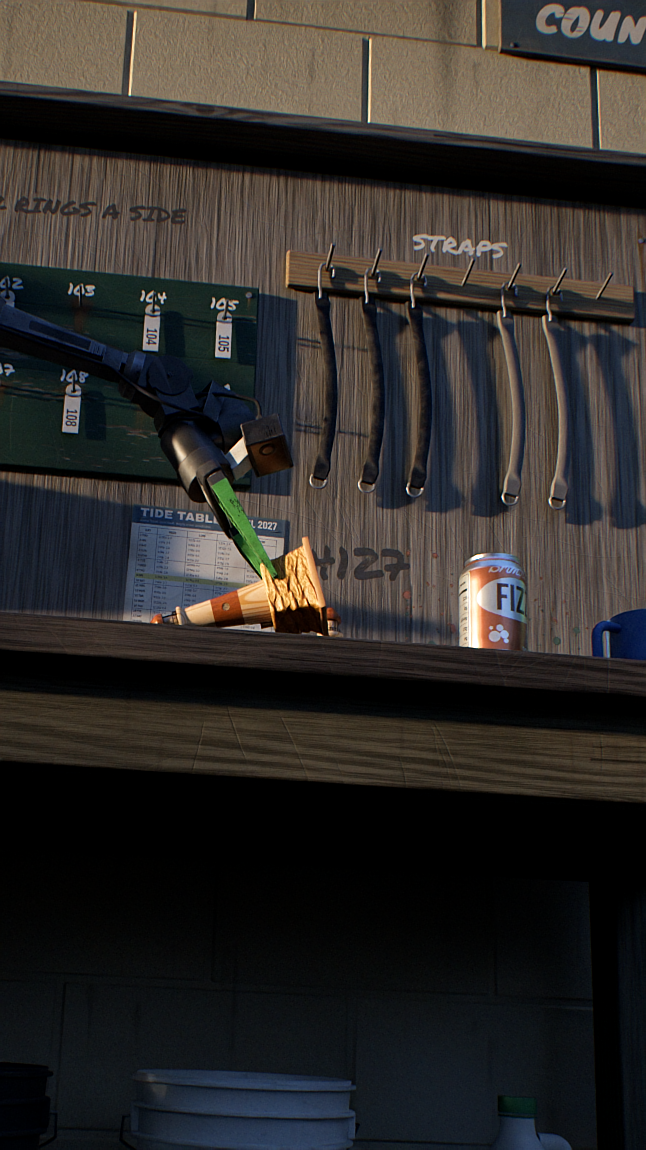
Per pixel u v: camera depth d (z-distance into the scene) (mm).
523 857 1592
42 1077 1203
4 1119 1141
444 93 2022
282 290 1756
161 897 1655
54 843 1534
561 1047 1660
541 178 1829
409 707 1104
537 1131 1629
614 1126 1514
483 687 1073
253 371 1706
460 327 1772
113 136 1784
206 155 1814
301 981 1645
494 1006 1664
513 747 1105
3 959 1614
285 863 1586
